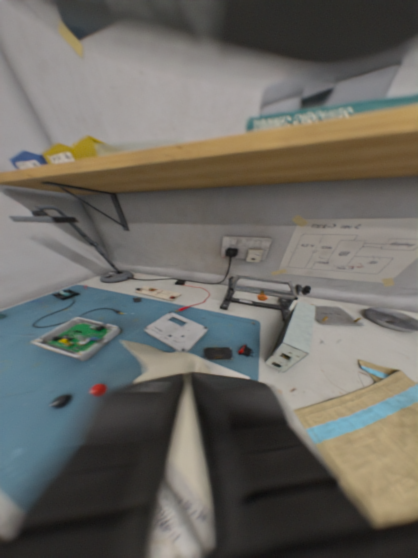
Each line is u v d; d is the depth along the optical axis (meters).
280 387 0.223
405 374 0.225
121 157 0.217
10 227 0.396
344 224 0.337
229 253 0.442
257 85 0.249
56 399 0.195
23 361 0.258
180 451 0.138
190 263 0.567
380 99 0.139
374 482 0.142
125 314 0.387
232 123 0.287
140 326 0.344
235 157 0.187
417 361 0.266
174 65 0.262
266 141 0.161
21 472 0.146
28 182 0.329
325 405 0.201
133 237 0.568
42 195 0.436
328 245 0.377
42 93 0.350
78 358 0.249
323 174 0.255
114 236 0.597
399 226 0.311
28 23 0.283
